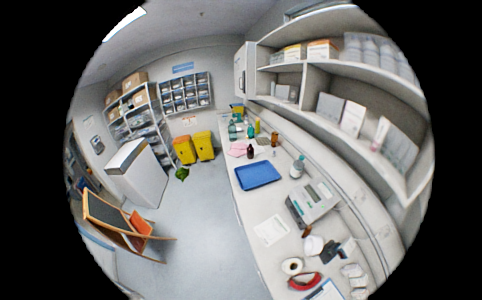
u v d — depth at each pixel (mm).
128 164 768
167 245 808
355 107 212
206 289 447
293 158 907
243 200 599
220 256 854
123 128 1032
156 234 878
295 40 390
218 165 2129
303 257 308
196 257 790
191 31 663
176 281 417
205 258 803
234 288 514
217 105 1895
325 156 542
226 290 480
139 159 995
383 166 132
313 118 376
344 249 183
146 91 903
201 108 1821
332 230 385
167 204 1330
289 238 405
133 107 982
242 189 625
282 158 910
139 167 981
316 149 607
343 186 424
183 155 1931
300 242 377
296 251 342
